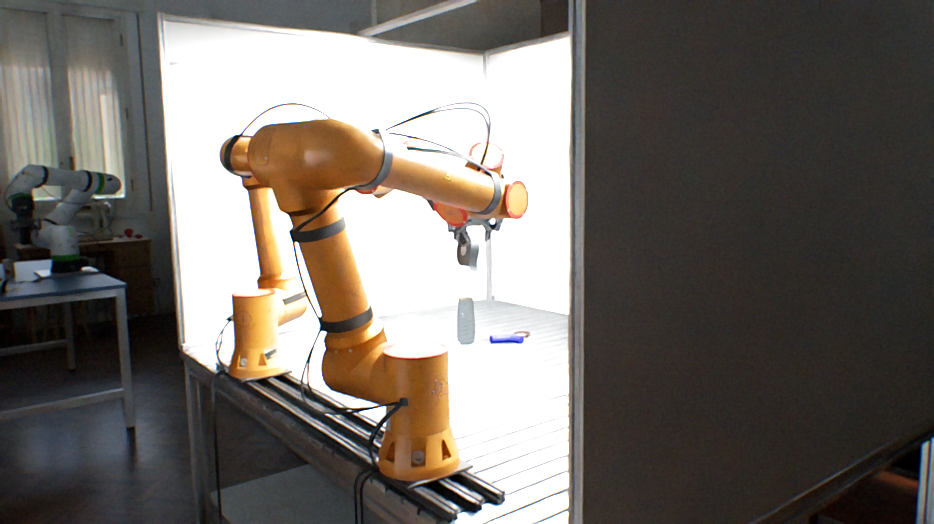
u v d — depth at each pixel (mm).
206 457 2261
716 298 972
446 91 2771
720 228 962
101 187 3946
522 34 3177
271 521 2121
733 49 943
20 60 5625
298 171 1101
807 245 1116
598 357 831
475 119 2872
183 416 3730
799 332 1126
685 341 936
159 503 2747
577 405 829
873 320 1294
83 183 3857
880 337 1320
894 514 1941
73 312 5507
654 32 840
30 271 3964
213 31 2206
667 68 861
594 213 804
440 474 1200
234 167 1789
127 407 3514
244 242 2327
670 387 924
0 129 5611
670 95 869
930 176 1398
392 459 1216
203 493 2275
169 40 2129
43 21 5700
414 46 2639
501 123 2840
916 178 1356
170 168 2145
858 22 1154
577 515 846
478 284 2960
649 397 898
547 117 2628
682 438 952
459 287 2899
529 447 1389
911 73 1299
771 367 1081
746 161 987
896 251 1330
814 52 1075
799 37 1044
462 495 1146
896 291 1346
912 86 1307
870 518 1993
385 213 2650
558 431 1471
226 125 2257
